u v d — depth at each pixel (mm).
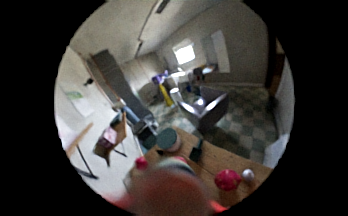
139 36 1380
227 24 944
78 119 244
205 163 262
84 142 201
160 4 514
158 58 3731
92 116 427
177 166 60
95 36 522
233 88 1841
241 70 1485
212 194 128
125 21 666
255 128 724
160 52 3289
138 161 320
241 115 1071
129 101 1682
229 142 842
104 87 1394
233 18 744
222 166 211
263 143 488
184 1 632
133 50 2007
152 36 1733
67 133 82
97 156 225
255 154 472
